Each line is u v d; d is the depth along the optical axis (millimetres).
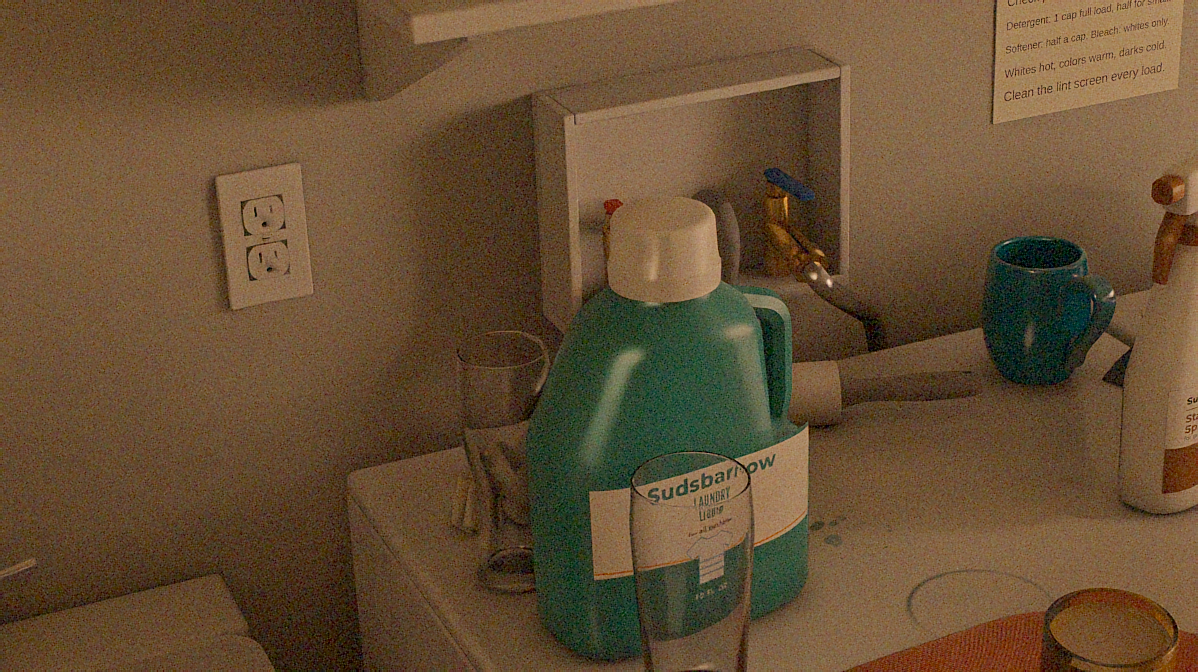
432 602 1635
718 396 1480
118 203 1749
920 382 1825
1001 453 1781
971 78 2013
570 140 1801
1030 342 1856
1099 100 2074
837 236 1940
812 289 1897
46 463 1807
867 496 1728
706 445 1487
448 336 1906
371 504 1759
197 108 1745
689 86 1844
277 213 1796
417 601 1674
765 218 1934
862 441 1811
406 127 1819
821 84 1911
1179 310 1621
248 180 1777
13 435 1787
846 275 1954
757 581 1552
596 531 1482
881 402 1874
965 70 2007
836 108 1894
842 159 1908
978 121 2033
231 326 1825
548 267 1895
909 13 1962
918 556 1642
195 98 1741
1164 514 1681
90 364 1790
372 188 1827
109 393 1806
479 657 1553
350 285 1852
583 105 1813
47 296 1755
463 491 1700
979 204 2068
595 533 1483
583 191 1890
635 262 1455
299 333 1851
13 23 1665
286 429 1879
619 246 1462
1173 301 1623
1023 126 2055
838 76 1876
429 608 1650
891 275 2060
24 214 1723
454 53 1579
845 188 1920
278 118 1774
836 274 1953
